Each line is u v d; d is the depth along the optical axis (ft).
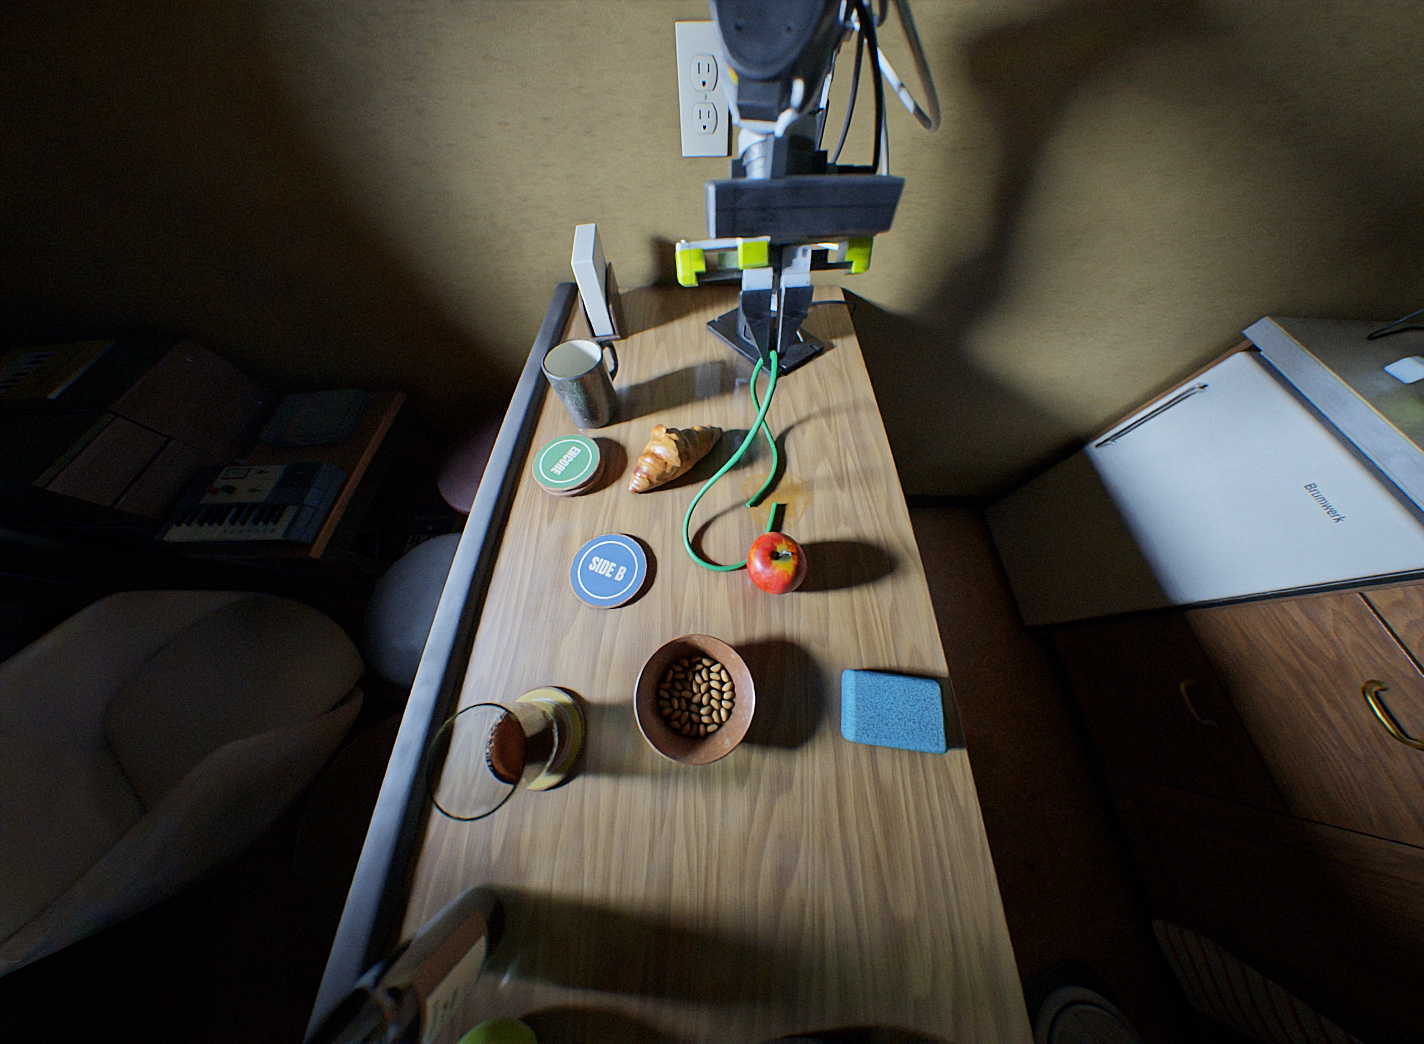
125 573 4.444
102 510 1.887
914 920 0.815
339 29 1.133
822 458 1.446
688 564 1.247
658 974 0.779
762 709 1.039
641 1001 0.758
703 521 1.322
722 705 1.019
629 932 0.814
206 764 1.745
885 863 0.867
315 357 2.484
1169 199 1.541
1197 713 2.431
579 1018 0.745
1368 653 1.727
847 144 1.435
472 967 0.680
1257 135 1.320
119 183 1.498
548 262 1.912
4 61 1.149
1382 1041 1.610
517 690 1.067
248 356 2.457
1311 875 1.887
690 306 1.931
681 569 1.239
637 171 1.537
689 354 1.744
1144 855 2.707
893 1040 0.722
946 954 0.784
